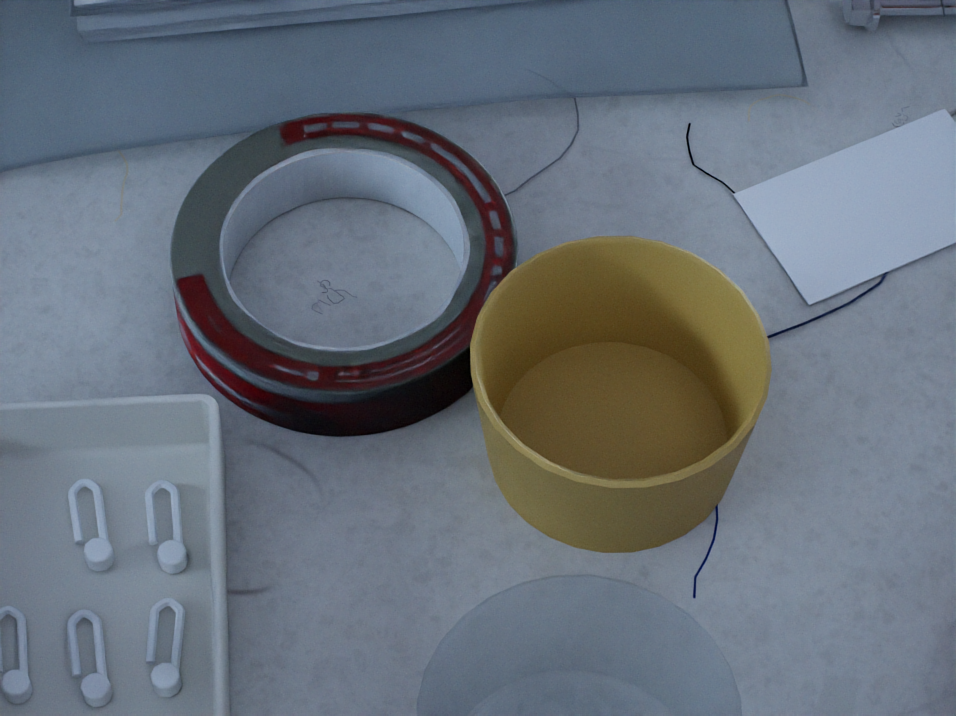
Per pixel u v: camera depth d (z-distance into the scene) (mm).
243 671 779
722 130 892
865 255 863
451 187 845
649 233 868
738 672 781
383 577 797
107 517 804
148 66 905
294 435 824
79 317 848
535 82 903
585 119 894
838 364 841
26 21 916
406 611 791
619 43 913
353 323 847
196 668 776
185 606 787
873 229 869
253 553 801
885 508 812
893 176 881
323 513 809
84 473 812
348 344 843
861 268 860
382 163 855
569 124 893
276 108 895
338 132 857
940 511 811
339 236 866
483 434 807
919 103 900
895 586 797
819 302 854
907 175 881
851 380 838
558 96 899
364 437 824
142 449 816
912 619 791
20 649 774
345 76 903
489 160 884
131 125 891
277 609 791
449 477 816
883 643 786
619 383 831
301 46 910
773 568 800
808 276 858
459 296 822
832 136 891
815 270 859
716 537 806
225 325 815
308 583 796
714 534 805
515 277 797
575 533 793
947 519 810
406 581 796
